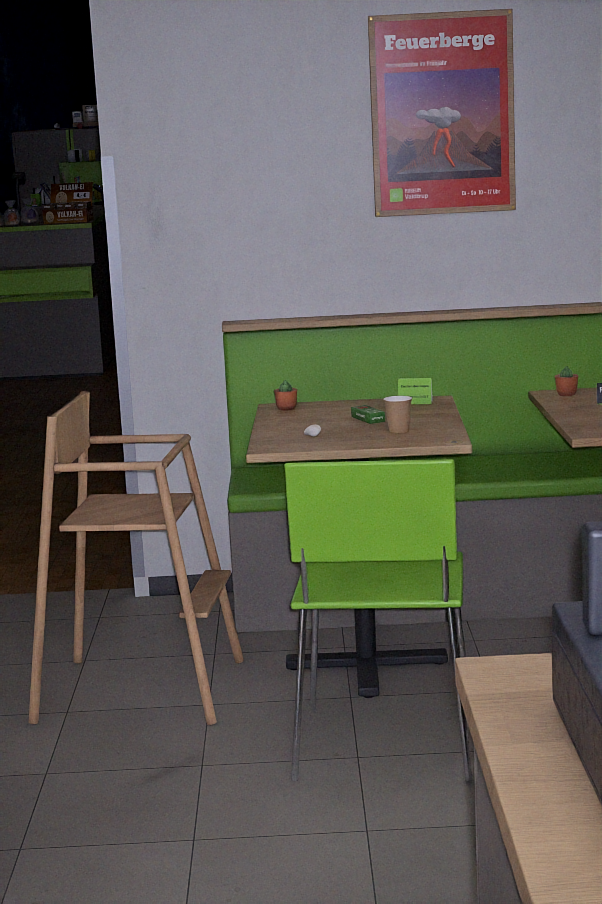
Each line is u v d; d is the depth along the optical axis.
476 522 4.765
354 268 4.998
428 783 3.716
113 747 4.015
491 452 5.083
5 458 7.431
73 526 4.094
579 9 4.825
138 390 5.077
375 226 4.968
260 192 4.936
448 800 3.622
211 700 4.093
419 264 4.999
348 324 4.947
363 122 4.892
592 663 1.632
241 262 4.987
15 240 9.399
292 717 4.152
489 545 4.782
